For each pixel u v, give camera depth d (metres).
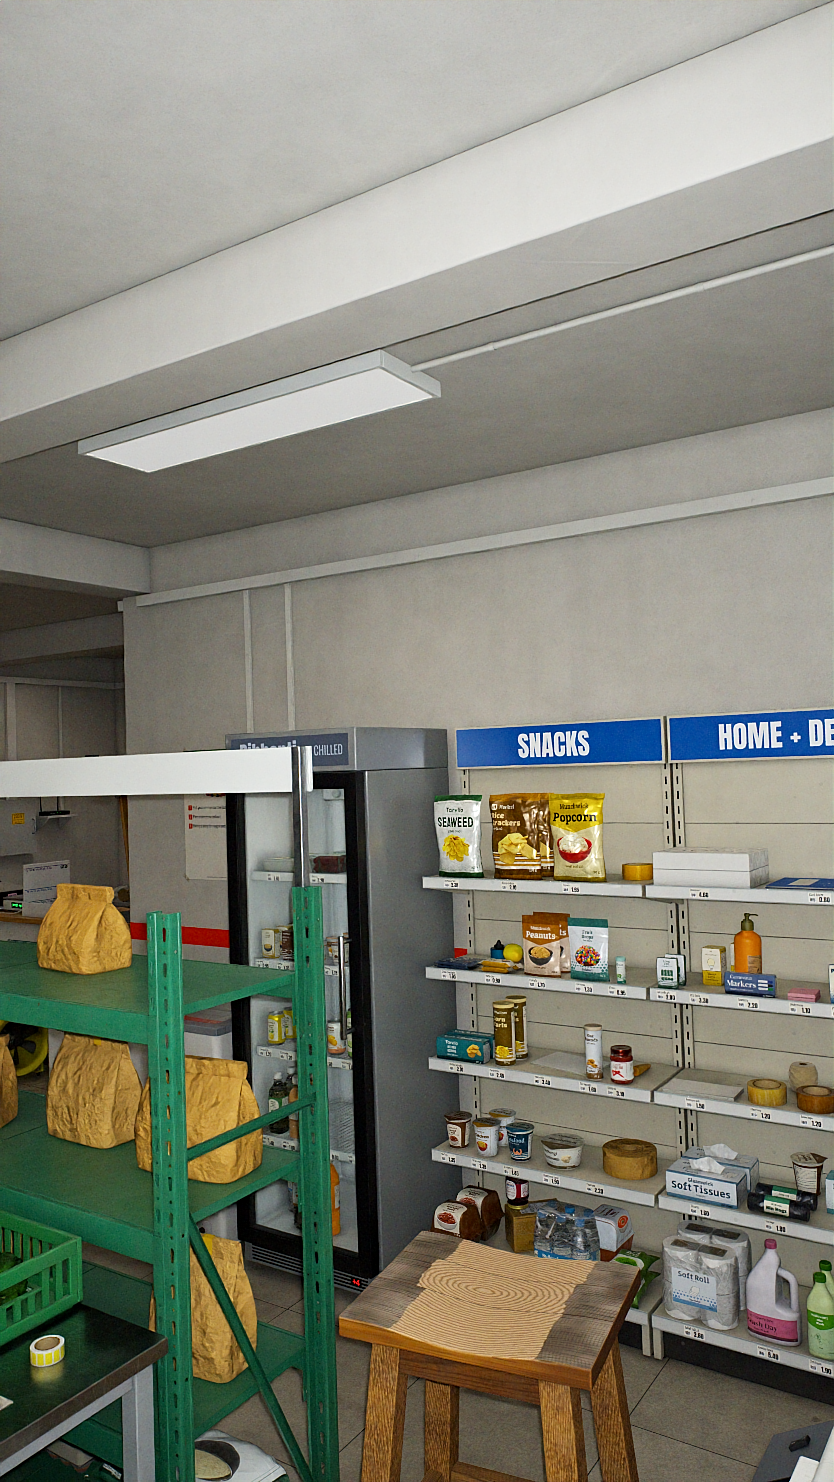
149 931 1.926
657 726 3.487
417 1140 3.709
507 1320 2.080
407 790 3.761
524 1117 3.801
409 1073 3.687
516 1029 3.617
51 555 4.521
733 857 3.105
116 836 9.553
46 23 1.506
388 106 1.721
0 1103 2.524
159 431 3.172
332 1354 2.231
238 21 1.515
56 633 7.267
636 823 3.578
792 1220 3.010
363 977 3.488
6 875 8.580
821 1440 1.381
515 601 3.905
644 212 1.701
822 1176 3.232
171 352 2.252
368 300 1.988
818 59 1.519
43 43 1.547
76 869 9.165
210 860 4.753
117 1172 2.218
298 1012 2.267
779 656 3.373
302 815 2.273
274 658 4.557
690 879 3.177
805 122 1.528
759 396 3.171
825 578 3.297
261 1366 2.078
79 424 2.630
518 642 3.897
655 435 3.519
